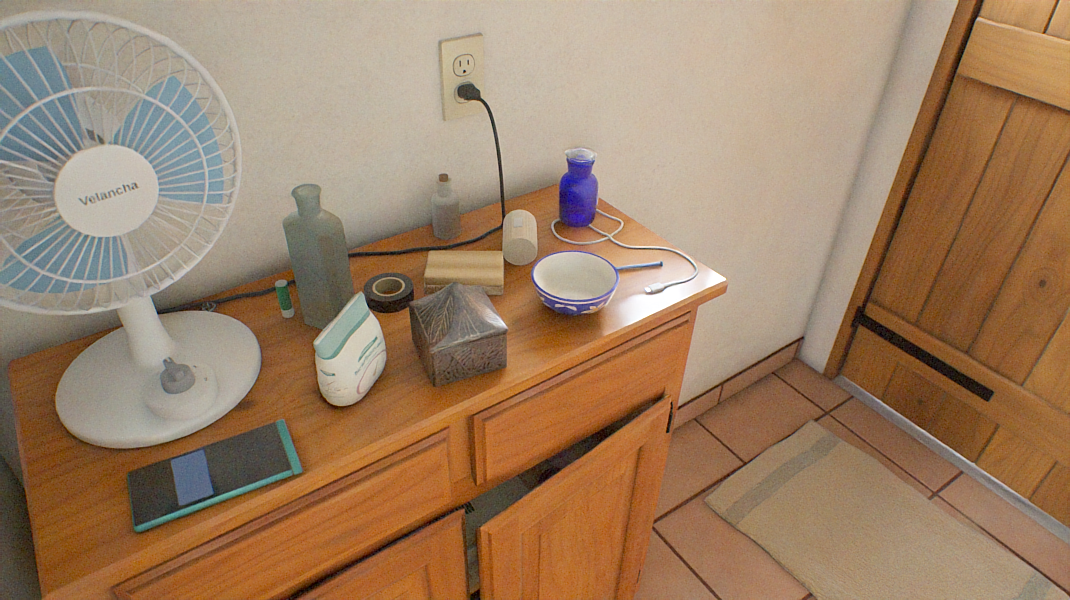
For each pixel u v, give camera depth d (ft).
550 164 3.802
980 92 4.932
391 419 2.402
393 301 2.835
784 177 5.266
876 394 6.564
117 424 2.272
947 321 5.729
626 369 3.064
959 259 5.471
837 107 5.198
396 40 2.927
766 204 5.313
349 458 2.273
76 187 1.796
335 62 2.824
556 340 2.751
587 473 3.222
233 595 2.342
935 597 5.034
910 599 5.022
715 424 6.395
